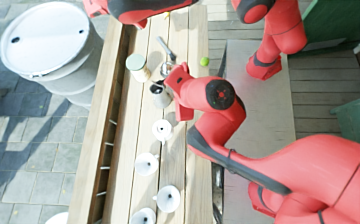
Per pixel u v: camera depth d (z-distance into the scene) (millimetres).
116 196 794
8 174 1719
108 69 892
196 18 1105
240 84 1041
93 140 774
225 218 821
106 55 922
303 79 1842
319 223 419
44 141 1805
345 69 1848
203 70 978
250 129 949
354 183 221
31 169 1720
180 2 442
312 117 1705
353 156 234
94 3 519
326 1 1233
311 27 1479
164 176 809
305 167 260
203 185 785
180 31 1080
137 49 1057
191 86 400
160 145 857
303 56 1898
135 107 932
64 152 1755
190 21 1100
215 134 395
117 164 841
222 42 2065
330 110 1701
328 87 1795
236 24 2137
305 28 1480
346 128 1527
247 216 817
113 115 960
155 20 1122
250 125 957
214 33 2115
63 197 1614
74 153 1745
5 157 1777
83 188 710
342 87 1785
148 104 933
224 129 400
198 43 1041
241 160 330
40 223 1555
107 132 893
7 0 2557
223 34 2101
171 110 913
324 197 252
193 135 402
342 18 1428
